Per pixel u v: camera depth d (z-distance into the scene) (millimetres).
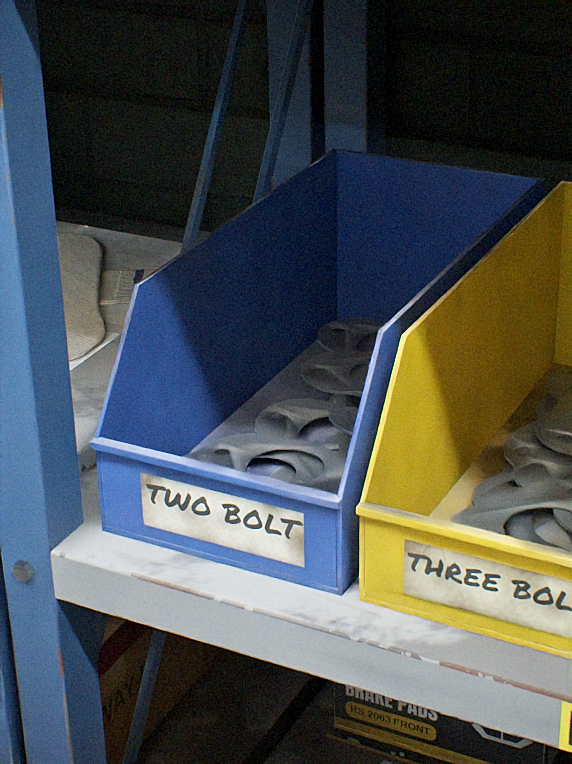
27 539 861
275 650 810
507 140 1133
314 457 916
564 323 1023
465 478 909
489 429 941
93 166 1317
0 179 763
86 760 938
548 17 1081
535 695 743
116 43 1255
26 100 760
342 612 800
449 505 883
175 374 910
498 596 764
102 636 1046
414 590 787
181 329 906
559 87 1098
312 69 1135
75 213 1319
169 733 1302
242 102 1223
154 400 894
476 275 866
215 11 1200
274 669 1376
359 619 795
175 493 836
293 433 942
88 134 1305
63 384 837
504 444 926
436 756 1159
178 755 1278
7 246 779
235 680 1363
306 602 809
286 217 1001
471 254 892
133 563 845
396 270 1065
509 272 918
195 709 1329
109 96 1279
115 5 1240
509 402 967
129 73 1261
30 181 776
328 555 805
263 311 998
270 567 827
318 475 895
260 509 812
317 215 1043
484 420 929
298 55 1042
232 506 821
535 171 1133
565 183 982
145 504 849
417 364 810
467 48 1118
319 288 1068
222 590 820
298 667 807
